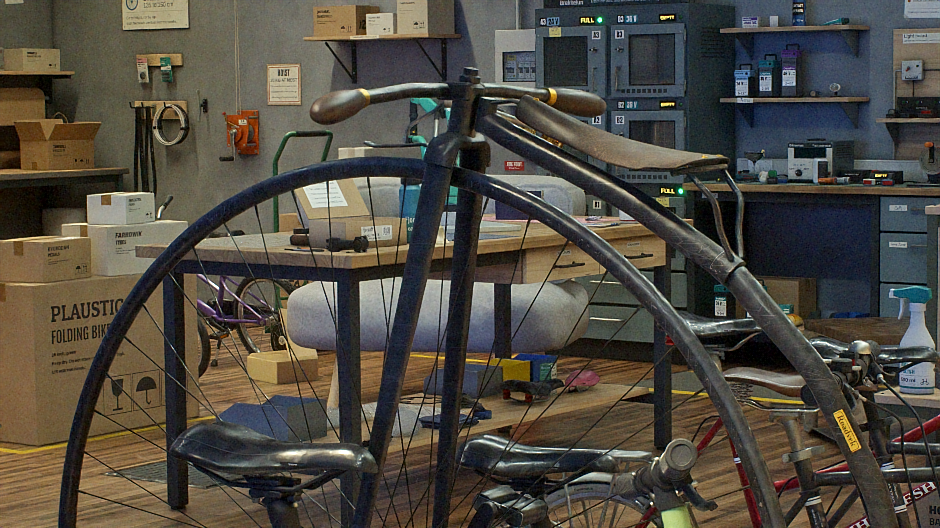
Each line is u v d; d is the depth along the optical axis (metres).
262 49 12.328
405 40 11.699
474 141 2.712
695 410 8.805
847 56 10.121
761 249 10.471
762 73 10.231
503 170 11.367
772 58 10.360
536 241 6.976
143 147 12.961
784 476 7.274
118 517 6.675
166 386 6.772
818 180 9.668
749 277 2.506
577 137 2.596
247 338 10.373
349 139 11.987
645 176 10.278
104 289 8.313
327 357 10.711
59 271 8.188
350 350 6.307
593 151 2.566
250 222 12.480
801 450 3.720
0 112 12.757
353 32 11.587
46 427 8.094
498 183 2.689
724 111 10.410
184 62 12.706
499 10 11.308
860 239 10.148
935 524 5.055
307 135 10.695
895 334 7.655
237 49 12.445
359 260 6.229
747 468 2.517
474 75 2.701
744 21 10.268
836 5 10.136
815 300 10.256
